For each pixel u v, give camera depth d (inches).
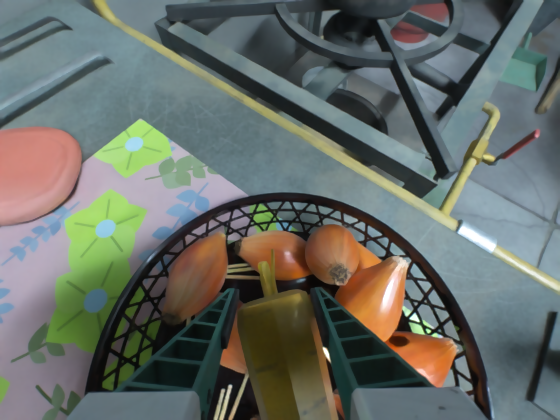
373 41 22.07
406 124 36.31
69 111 12.14
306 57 41.77
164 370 2.83
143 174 10.72
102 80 13.00
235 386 7.67
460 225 11.57
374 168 33.20
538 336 8.49
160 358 2.83
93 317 8.46
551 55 51.69
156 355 2.89
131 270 9.10
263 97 18.42
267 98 18.22
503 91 47.31
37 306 8.57
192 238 9.62
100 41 14.23
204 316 3.79
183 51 20.43
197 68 15.61
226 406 7.34
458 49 52.02
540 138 42.92
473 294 9.01
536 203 37.90
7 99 10.80
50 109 12.17
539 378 7.85
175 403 2.18
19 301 8.63
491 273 9.32
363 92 38.74
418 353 6.26
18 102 12.32
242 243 8.12
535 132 16.14
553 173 40.10
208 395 2.75
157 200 10.24
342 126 16.05
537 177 39.75
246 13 20.57
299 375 3.49
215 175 10.75
